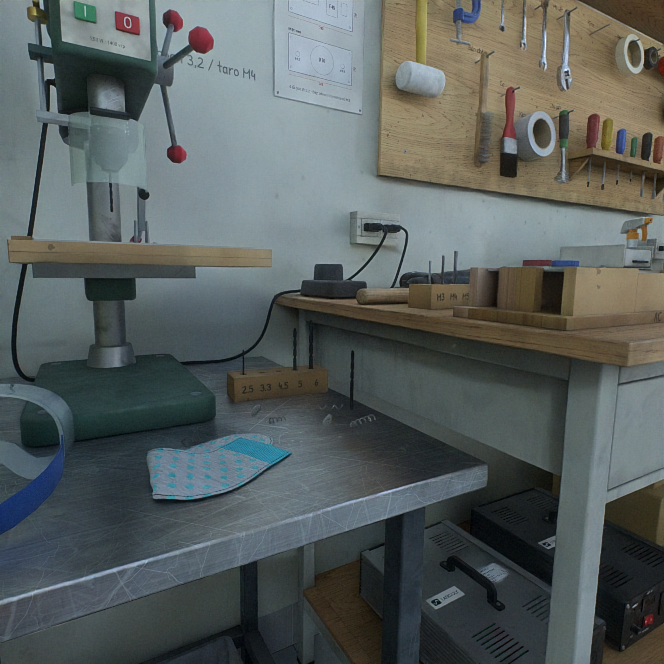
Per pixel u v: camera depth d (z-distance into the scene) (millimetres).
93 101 510
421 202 1109
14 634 245
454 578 872
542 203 1333
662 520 1060
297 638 1025
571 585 427
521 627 753
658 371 442
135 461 418
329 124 962
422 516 446
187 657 848
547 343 393
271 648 1046
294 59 903
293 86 909
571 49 1270
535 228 1330
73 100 586
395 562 448
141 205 637
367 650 826
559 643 442
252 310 926
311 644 1011
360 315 652
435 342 574
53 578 259
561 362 425
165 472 369
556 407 463
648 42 1448
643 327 430
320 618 913
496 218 1245
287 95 905
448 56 1059
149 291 824
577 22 1268
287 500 350
